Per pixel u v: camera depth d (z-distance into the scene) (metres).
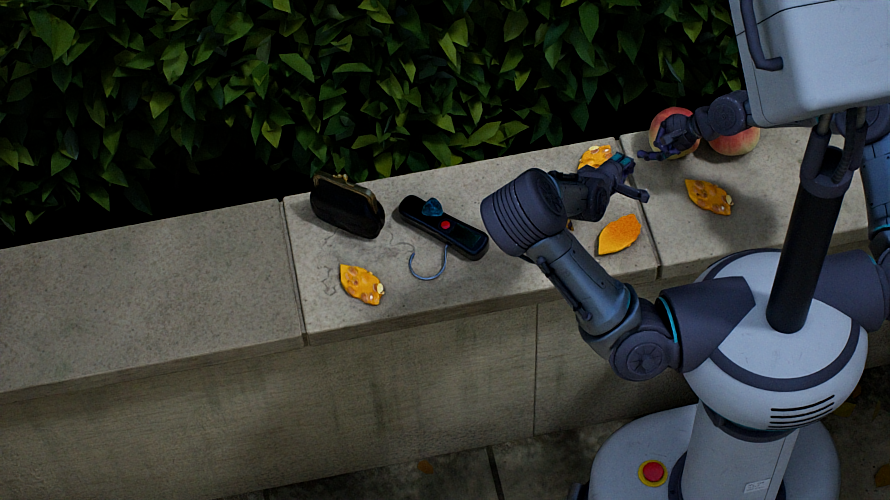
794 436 2.168
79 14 2.320
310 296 2.337
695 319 1.955
